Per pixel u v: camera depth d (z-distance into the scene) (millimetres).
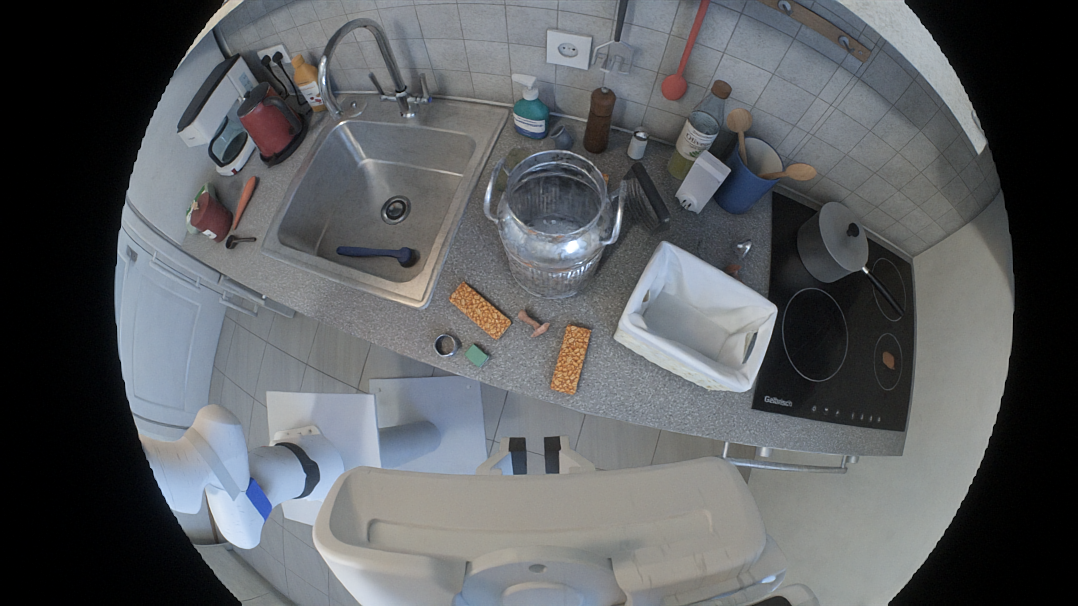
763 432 629
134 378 572
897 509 510
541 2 504
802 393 645
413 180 935
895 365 666
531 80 629
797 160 683
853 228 601
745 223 749
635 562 108
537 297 685
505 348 658
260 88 572
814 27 358
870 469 721
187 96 444
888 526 507
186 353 1161
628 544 120
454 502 140
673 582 98
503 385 640
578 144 782
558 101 761
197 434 276
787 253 729
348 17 545
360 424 677
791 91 520
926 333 654
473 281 688
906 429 623
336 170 864
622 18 466
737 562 101
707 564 102
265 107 598
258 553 1110
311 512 603
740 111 501
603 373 653
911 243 715
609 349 665
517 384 641
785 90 525
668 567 104
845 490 793
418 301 670
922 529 337
